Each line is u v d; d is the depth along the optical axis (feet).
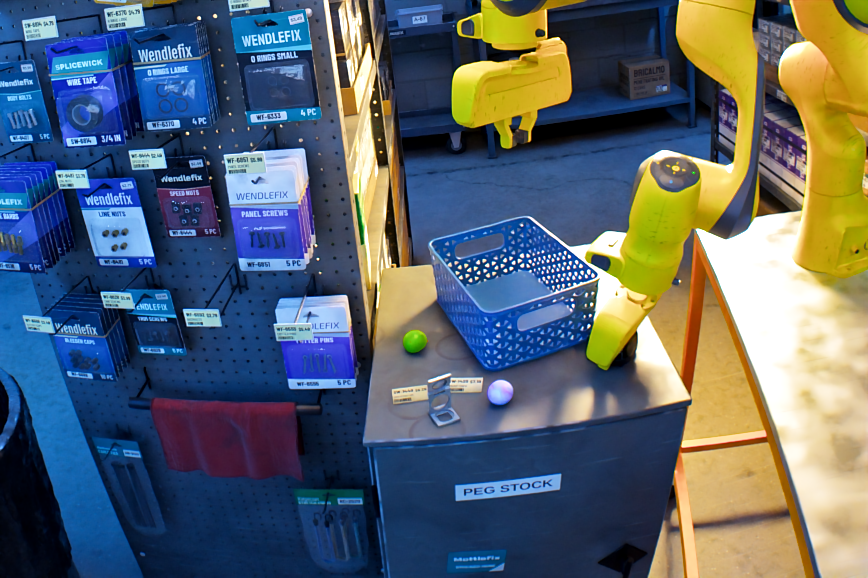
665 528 3.649
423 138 14.919
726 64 2.506
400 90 14.943
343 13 4.603
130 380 3.682
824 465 1.602
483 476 2.470
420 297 3.710
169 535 3.841
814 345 2.287
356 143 3.866
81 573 4.135
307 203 3.165
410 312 3.565
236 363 3.529
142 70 3.177
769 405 2.054
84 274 3.633
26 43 3.516
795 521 1.488
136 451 3.584
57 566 3.285
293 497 3.601
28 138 3.453
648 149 11.561
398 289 3.850
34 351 7.897
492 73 2.689
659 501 2.336
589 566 2.439
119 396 3.735
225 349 3.529
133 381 3.679
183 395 3.626
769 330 2.533
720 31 2.511
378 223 5.010
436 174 12.604
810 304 2.589
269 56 3.154
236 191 2.948
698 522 3.575
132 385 3.685
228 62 3.319
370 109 6.288
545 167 11.868
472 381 2.817
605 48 14.004
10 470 3.085
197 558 3.843
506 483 2.454
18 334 8.357
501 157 12.844
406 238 8.637
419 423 2.598
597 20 13.973
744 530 3.296
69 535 4.598
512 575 2.516
